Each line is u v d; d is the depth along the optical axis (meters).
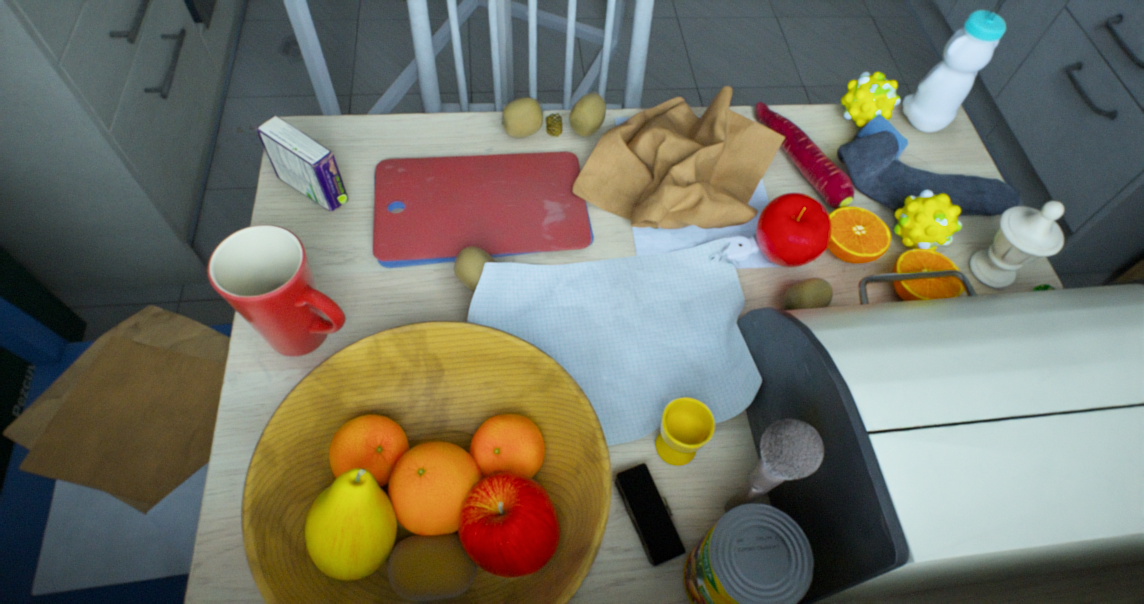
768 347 0.583
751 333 0.620
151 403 0.906
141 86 1.287
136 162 1.252
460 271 0.669
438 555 0.508
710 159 0.755
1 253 1.222
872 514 0.434
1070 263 1.682
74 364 0.928
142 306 1.493
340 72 1.918
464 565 0.511
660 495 0.588
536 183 0.772
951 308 0.564
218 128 1.779
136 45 1.278
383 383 0.594
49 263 1.416
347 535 0.482
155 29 1.354
